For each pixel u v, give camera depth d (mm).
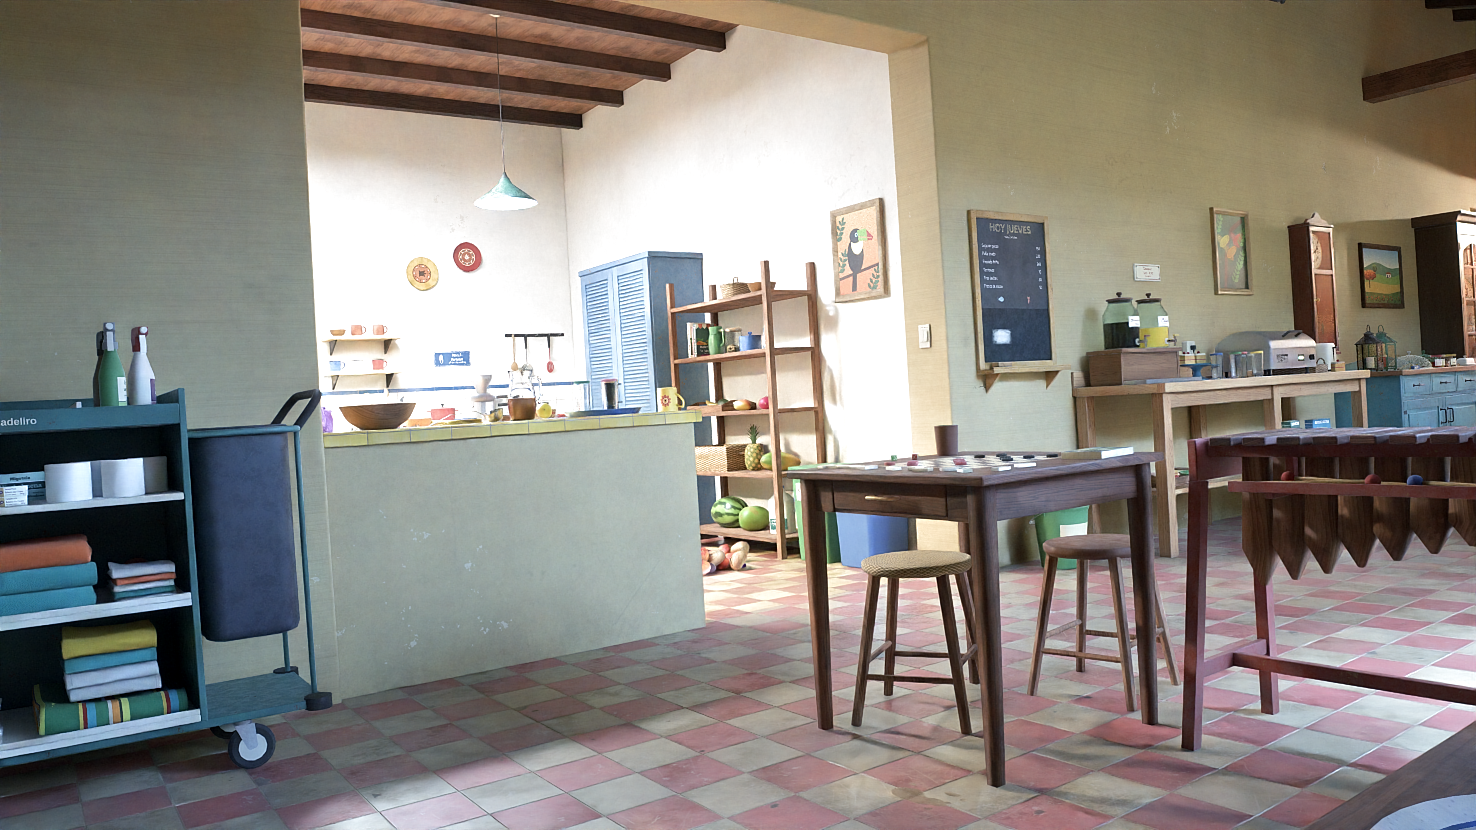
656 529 4266
